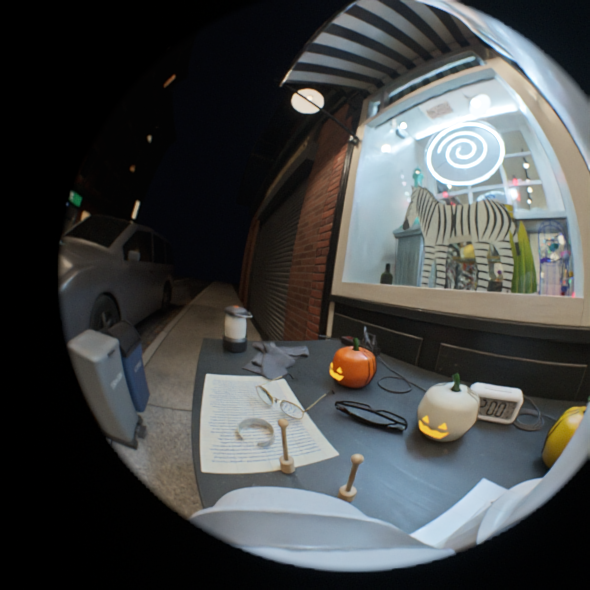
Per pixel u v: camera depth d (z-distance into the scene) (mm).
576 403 130
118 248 802
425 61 695
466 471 126
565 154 217
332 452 197
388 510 83
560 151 231
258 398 303
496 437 183
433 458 176
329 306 1277
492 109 899
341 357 438
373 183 1330
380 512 80
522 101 280
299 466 154
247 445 164
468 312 541
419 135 1675
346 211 1189
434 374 543
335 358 452
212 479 70
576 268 287
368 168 1294
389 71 913
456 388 252
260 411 262
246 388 325
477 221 764
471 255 1071
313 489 115
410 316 701
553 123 204
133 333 557
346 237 1144
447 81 583
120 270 825
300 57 511
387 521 64
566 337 246
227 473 93
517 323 389
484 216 733
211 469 85
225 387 297
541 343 321
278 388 367
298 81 790
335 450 202
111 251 684
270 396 283
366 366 426
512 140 1310
